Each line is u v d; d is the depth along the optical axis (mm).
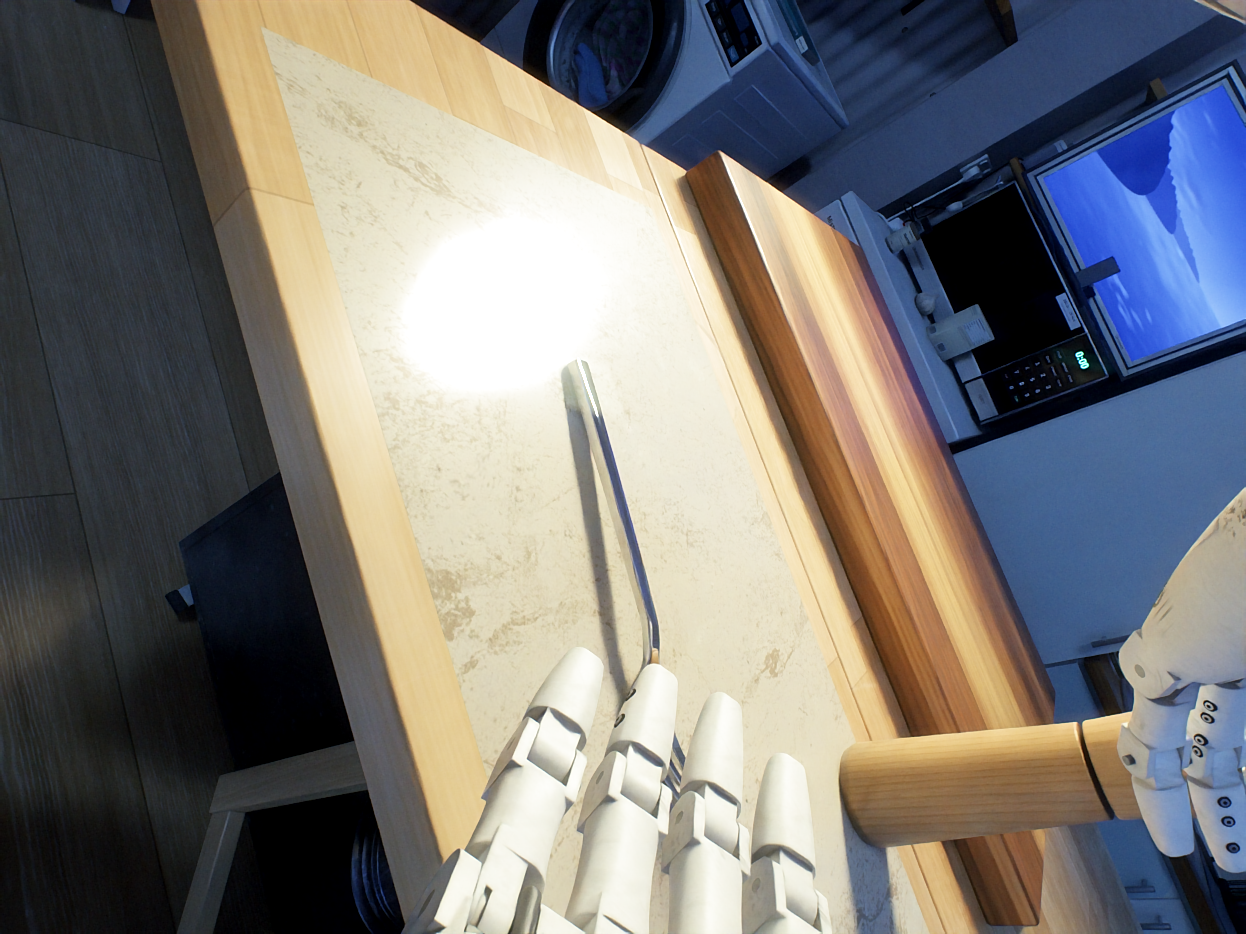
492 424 237
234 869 912
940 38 2045
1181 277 1619
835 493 452
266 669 830
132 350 1051
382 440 198
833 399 472
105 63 1189
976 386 1712
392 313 219
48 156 1059
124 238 1104
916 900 357
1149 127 1636
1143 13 1622
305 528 188
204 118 203
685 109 1672
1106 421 1465
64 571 887
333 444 185
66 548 897
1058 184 1735
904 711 440
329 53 241
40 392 938
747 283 473
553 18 1838
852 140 2203
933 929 364
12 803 773
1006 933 445
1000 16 1792
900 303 1511
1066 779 284
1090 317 1661
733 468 375
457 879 96
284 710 814
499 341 256
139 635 925
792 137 1946
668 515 305
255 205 193
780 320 463
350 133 234
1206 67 1719
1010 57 1773
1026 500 1555
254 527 825
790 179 2319
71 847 798
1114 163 1674
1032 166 1845
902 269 1729
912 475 574
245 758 871
